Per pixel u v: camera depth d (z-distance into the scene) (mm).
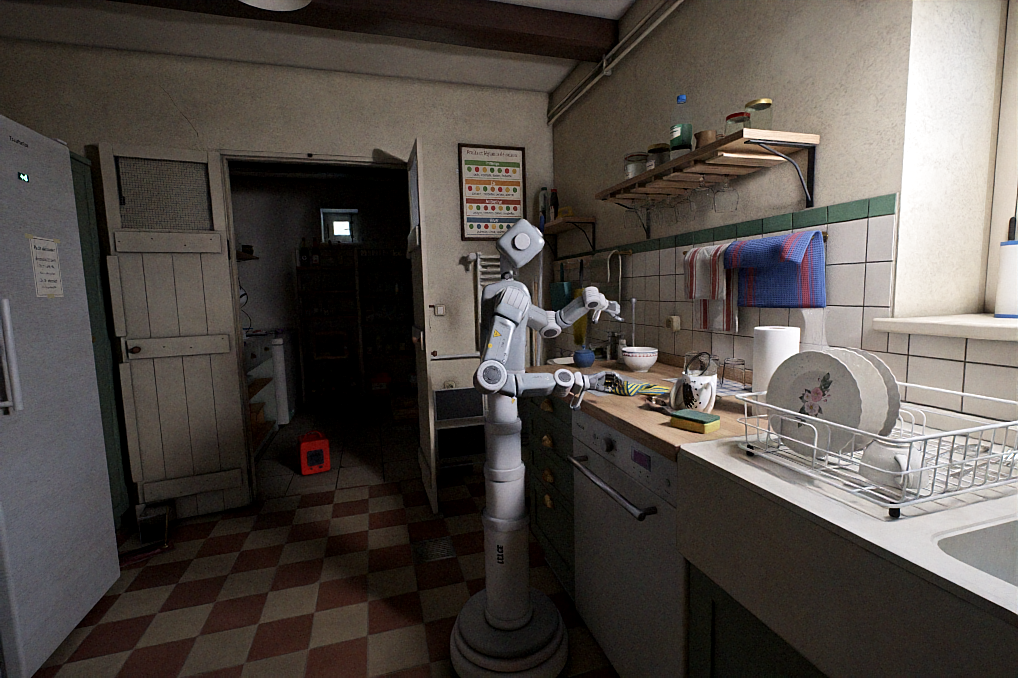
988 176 1200
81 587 1776
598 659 1574
